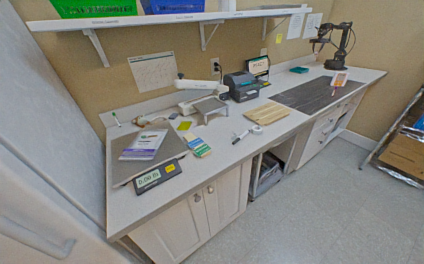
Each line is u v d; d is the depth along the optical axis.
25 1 0.579
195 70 1.092
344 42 1.430
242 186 0.924
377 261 0.984
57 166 0.448
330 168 1.597
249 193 1.255
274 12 0.868
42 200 0.358
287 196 1.380
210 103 0.948
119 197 0.536
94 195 0.594
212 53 1.104
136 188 0.535
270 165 1.450
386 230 1.118
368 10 1.410
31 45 0.576
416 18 1.210
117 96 0.896
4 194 0.312
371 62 1.510
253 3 1.101
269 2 1.171
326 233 1.128
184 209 0.696
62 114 0.599
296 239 1.110
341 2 1.545
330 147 1.847
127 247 0.708
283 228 1.174
